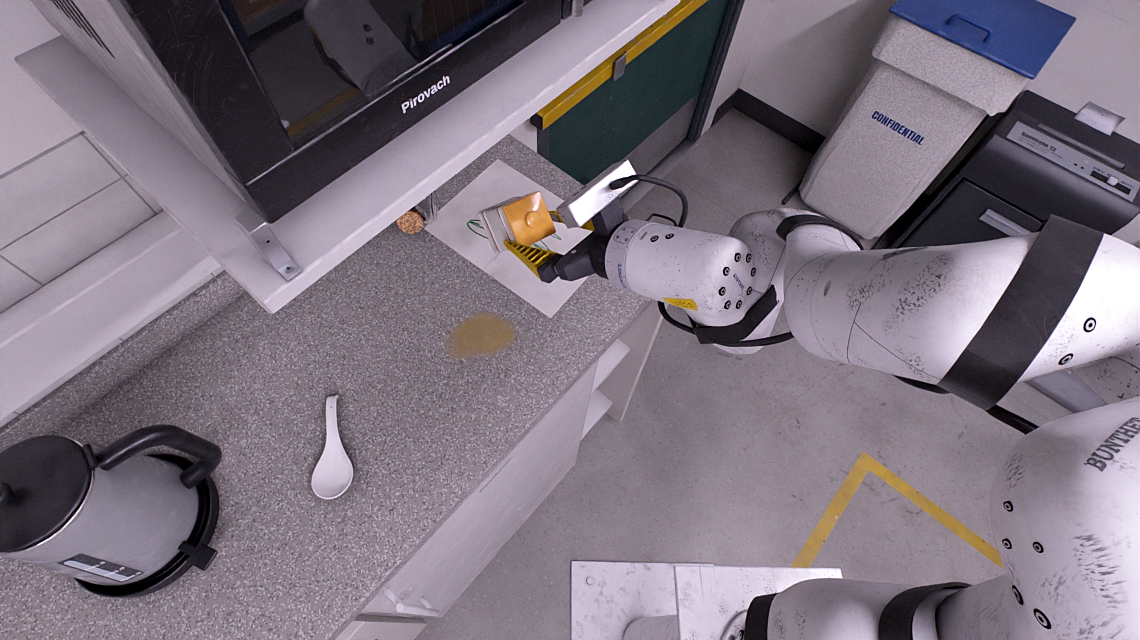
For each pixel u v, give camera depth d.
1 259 0.658
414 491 0.819
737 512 1.699
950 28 1.503
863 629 0.354
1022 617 0.270
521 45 0.556
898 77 1.662
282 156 0.422
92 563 0.645
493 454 0.848
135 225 0.755
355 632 0.917
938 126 1.674
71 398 0.829
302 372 0.900
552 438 1.166
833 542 1.667
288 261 0.453
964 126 1.637
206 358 0.906
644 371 1.905
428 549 0.920
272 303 0.446
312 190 0.464
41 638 0.720
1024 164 1.620
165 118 0.453
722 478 1.745
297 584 0.758
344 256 0.478
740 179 2.318
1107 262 0.314
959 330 0.306
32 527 0.577
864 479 1.757
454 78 0.512
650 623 1.257
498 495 1.094
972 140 1.945
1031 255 0.314
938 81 1.576
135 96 0.486
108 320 0.757
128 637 0.723
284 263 0.451
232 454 0.836
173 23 0.315
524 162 1.122
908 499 1.733
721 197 2.271
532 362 0.920
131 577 0.706
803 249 0.462
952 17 1.493
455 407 0.880
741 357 1.940
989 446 1.820
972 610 0.335
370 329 0.939
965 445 1.819
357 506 0.807
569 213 0.561
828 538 1.672
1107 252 0.318
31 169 0.627
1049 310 0.292
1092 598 0.228
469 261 1.008
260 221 0.412
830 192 2.080
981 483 1.763
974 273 0.309
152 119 0.524
